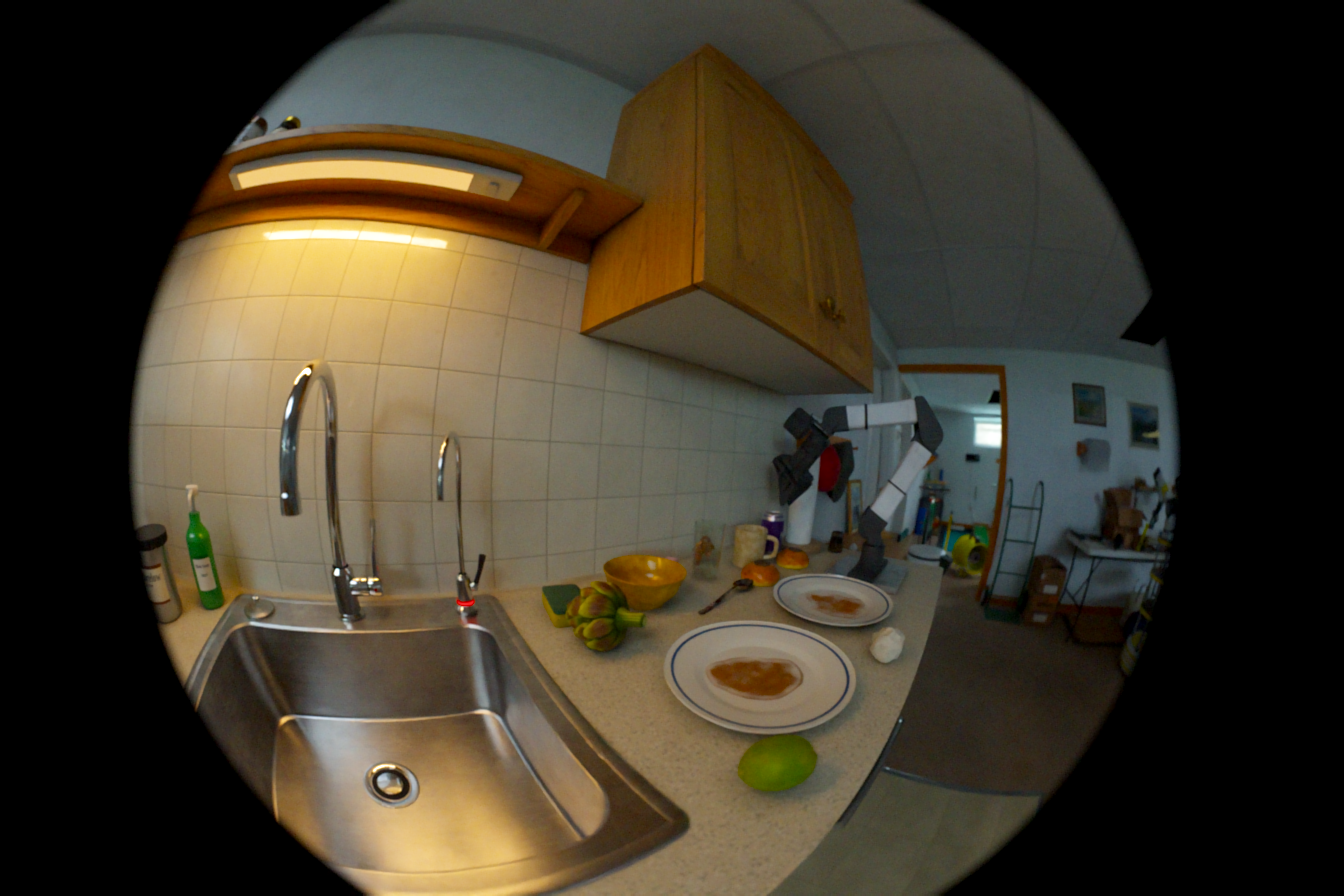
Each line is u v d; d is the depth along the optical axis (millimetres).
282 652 195
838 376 763
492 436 539
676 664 371
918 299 1653
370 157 210
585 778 200
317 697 217
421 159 266
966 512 4714
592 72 518
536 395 585
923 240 1062
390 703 305
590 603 399
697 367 839
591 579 671
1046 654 757
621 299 514
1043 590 1138
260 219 147
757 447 1030
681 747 242
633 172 516
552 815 227
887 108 436
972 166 458
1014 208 487
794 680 340
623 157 554
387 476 423
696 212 387
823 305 597
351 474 381
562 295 595
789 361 702
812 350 599
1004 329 1478
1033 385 1538
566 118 523
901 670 316
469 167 319
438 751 278
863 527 687
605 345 668
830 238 689
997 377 2467
